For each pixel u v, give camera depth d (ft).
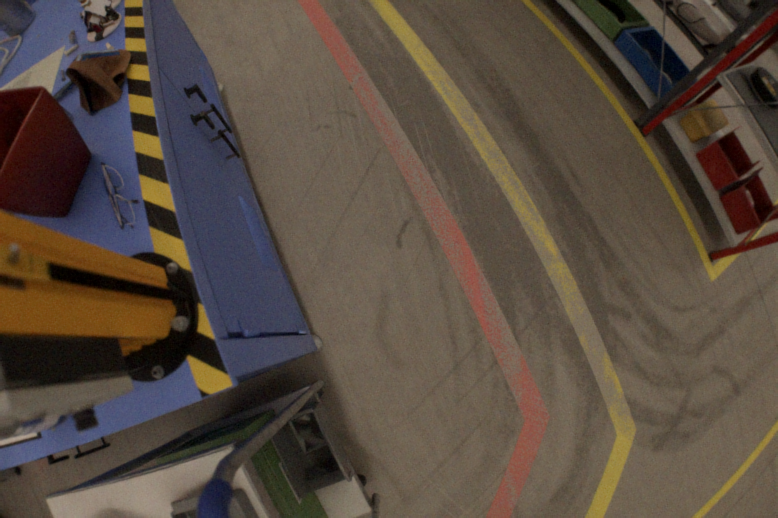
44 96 1.047
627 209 4.229
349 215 4.264
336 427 3.724
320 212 4.281
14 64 1.842
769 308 3.807
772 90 2.365
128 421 1.250
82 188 1.507
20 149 1.013
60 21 1.912
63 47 1.808
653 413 3.599
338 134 4.520
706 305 3.885
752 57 2.736
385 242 4.182
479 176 4.352
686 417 3.544
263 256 2.944
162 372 1.278
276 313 2.625
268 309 2.456
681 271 4.012
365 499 2.897
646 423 3.575
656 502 3.288
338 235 4.212
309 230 4.233
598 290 3.994
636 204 4.245
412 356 3.888
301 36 4.971
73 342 0.759
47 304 0.659
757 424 3.383
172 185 1.514
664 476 3.372
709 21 2.528
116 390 0.852
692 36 3.004
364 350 3.914
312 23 5.039
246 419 2.986
